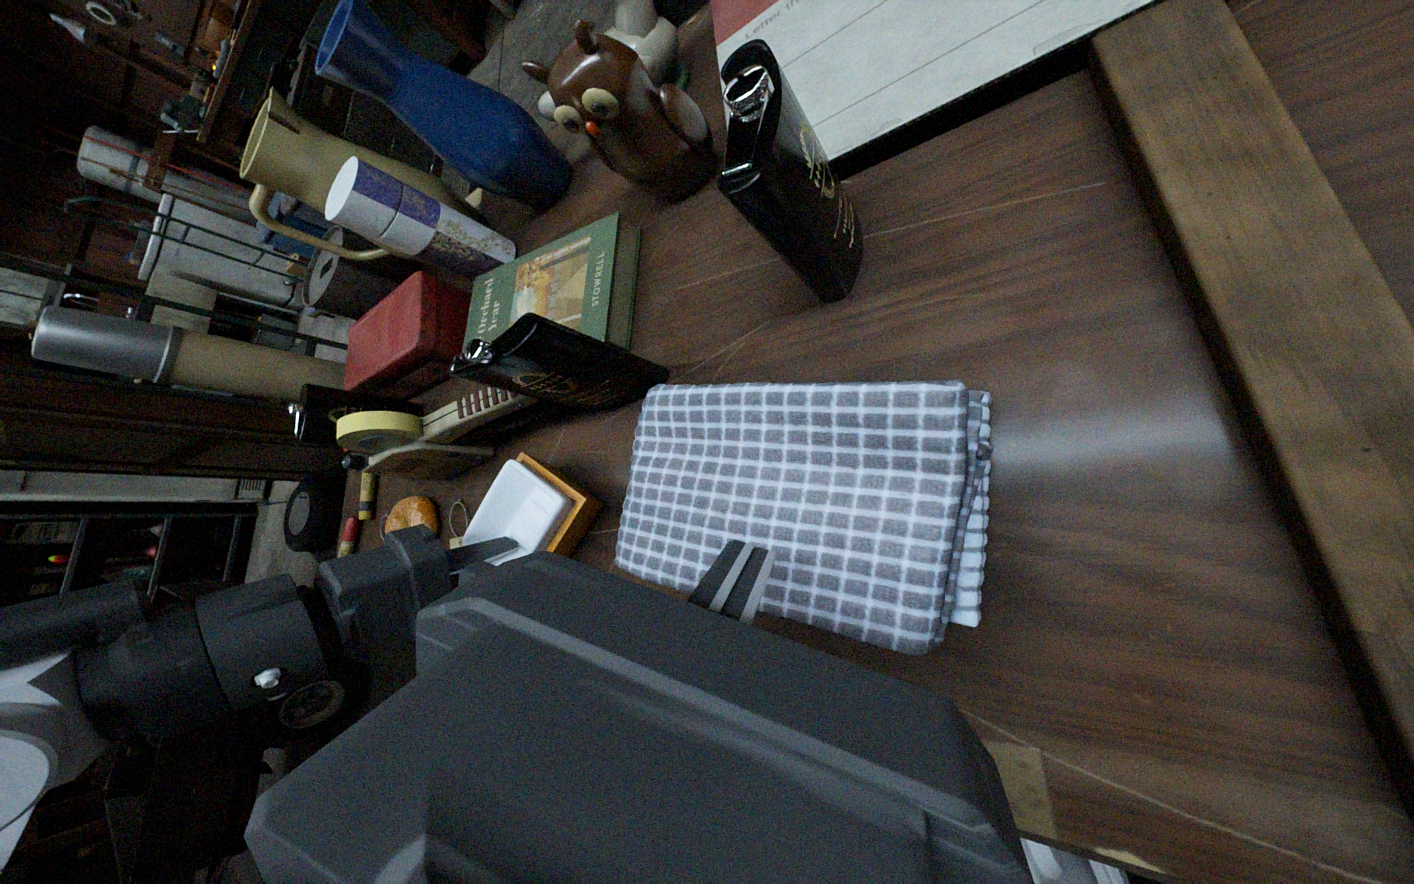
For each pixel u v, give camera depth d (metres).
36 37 2.921
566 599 0.090
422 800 0.054
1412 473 0.136
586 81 0.270
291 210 2.117
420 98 0.365
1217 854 0.155
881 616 0.176
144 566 3.244
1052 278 0.212
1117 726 0.175
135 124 3.567
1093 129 0.213
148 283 3.714
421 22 2.406
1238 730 0.158
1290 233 0.159
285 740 1.809
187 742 1.682
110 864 3.146
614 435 0.367
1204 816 0.159
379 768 0.057
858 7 0.276
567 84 0.274
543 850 0.051
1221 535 0.168
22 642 0.201
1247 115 0.170
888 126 0.250
